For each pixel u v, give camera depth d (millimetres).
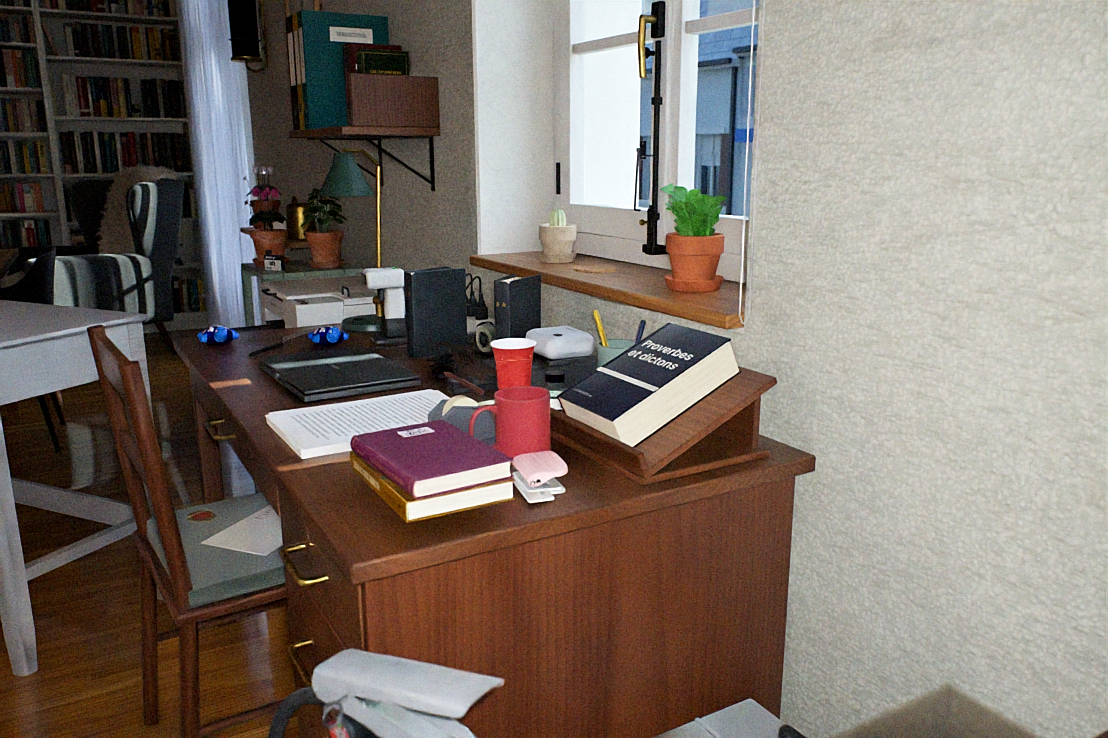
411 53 2495
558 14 2215
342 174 2091
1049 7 953
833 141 1230
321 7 3147
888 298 1182
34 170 5424
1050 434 1011
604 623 1184
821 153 1252
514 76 2222
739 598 1309
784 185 1321
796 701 1438
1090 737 1014
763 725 1216
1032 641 1062
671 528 1211
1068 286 972
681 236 1629
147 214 4954
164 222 5047
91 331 1632
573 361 1664
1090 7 917
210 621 1880
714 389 1281
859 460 1260
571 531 1101
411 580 1020
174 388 4545
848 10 1181
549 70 2268
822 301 1284
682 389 1252
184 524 1731
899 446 1197
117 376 1469
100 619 2292
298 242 3212
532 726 1157
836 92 1215
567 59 2182
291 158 3773
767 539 1314
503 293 1752
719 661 1315
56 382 2040
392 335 2076
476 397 1613
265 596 1526
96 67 5679
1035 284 1004
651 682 1251
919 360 1152
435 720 772
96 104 5514
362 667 772
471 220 2287
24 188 5411
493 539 1042
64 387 2059
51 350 2021
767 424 1416
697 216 1622
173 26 5816
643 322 1570
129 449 1598
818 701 1393
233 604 1496
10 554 1977
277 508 1359
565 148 2242
